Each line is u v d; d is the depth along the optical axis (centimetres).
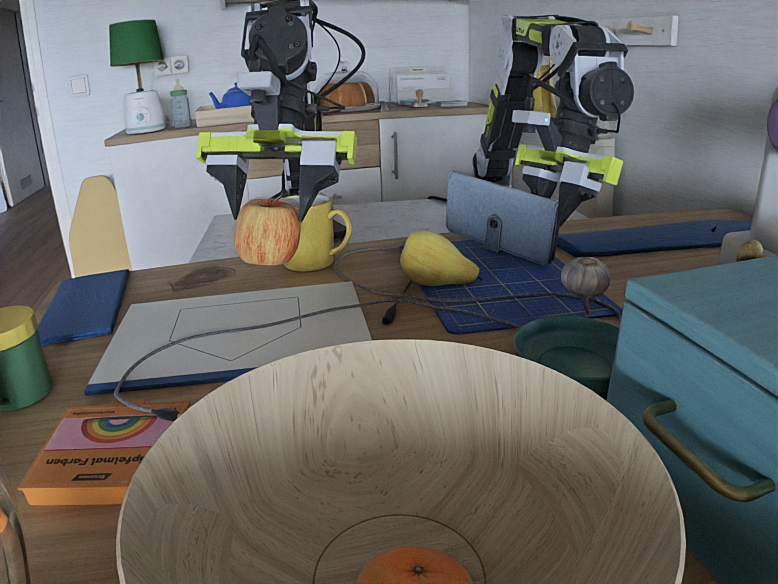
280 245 58.9
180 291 73.9
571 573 26.9
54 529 34.8
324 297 68.7
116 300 70.1
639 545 23.7
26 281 294.5
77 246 207.8
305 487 35.4
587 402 32.3
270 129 58.6
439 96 213.5
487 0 198.5
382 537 33.5
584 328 55.5
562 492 31.2
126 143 169.3
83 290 74.6
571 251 80.5
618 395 37.3
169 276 79.4
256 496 33.3
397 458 37.6
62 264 318.3
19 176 509.2
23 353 47.3
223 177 60.3
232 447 33.5
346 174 192.8
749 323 28.4
